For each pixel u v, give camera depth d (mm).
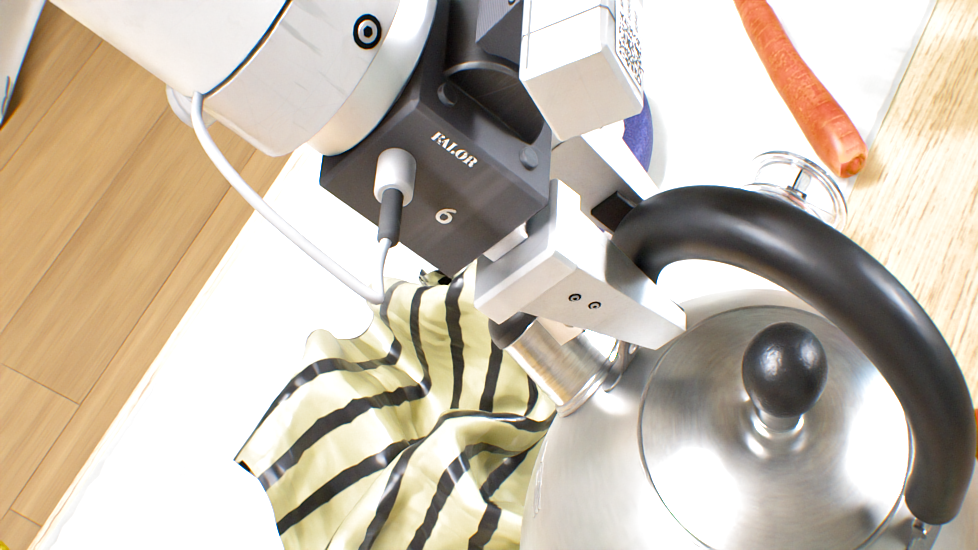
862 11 1076
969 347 937
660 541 543
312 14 434
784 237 475
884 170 1007
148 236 2221
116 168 2287
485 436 851
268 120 451
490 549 824
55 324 2151
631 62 427
